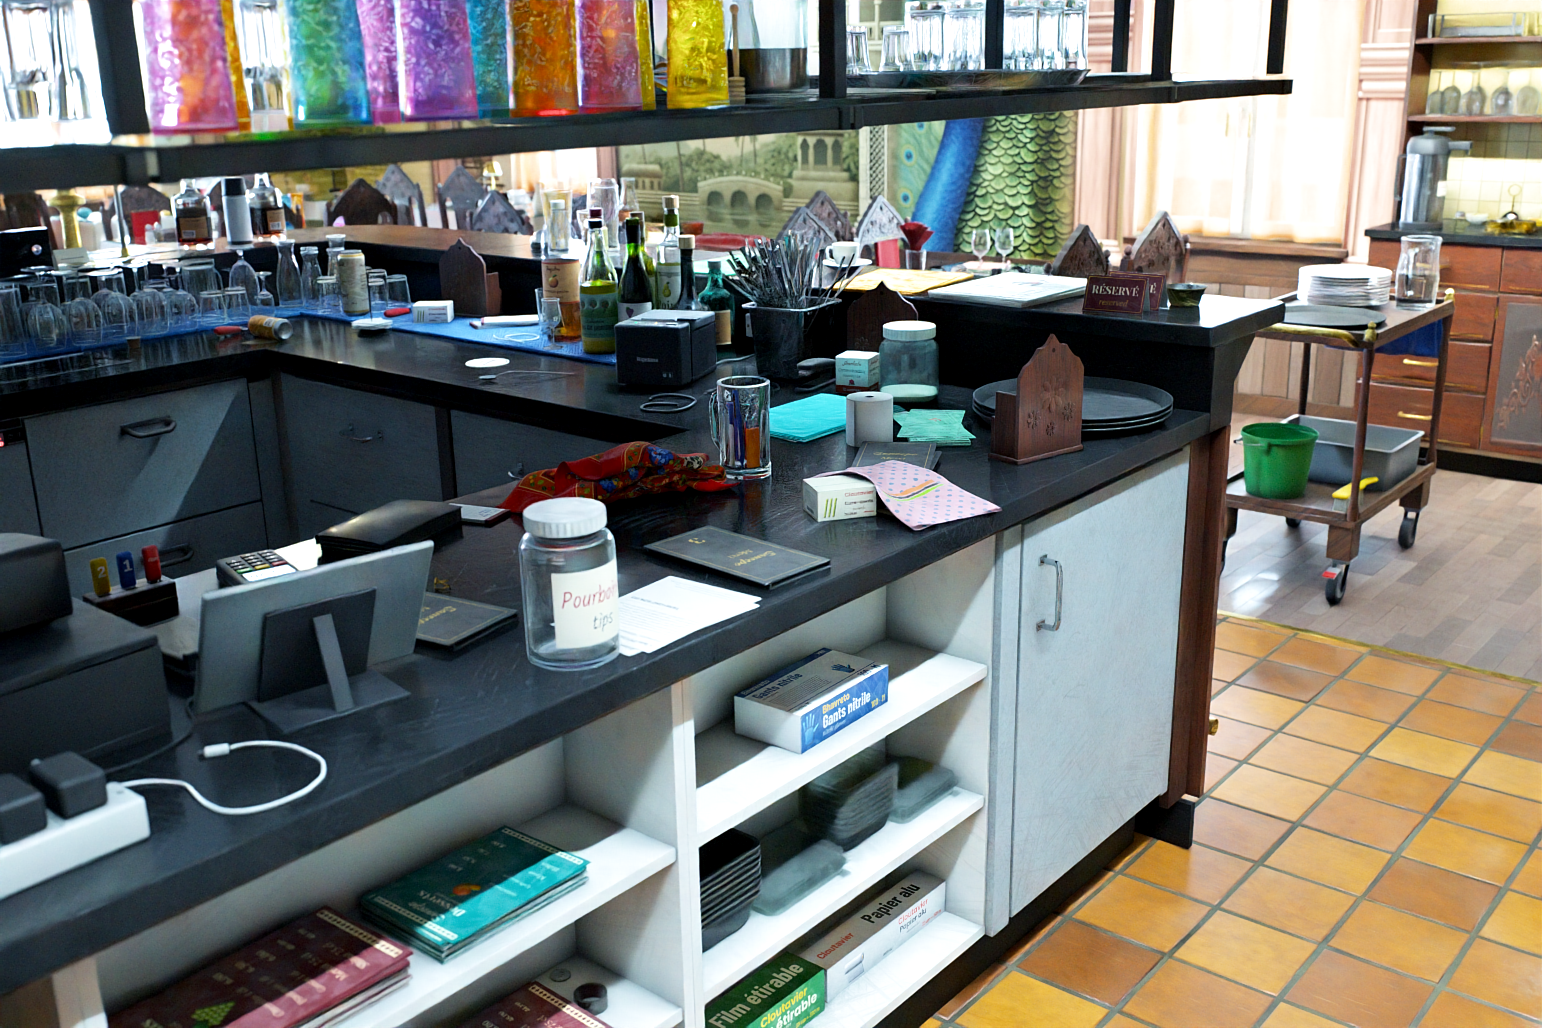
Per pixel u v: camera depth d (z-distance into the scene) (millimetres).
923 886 2498
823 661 2225
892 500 2118
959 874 2492
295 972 1521
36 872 1214
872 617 2431
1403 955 2653
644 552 2010
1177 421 2659
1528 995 2536
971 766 2420
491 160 9450
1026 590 2357
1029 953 2685
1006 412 2397
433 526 2094
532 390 3018
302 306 4086
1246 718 3606
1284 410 6486
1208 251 6541
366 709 1537
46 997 1241
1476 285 5381
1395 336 4203
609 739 1859
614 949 1957
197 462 3482
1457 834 3057
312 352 3469
